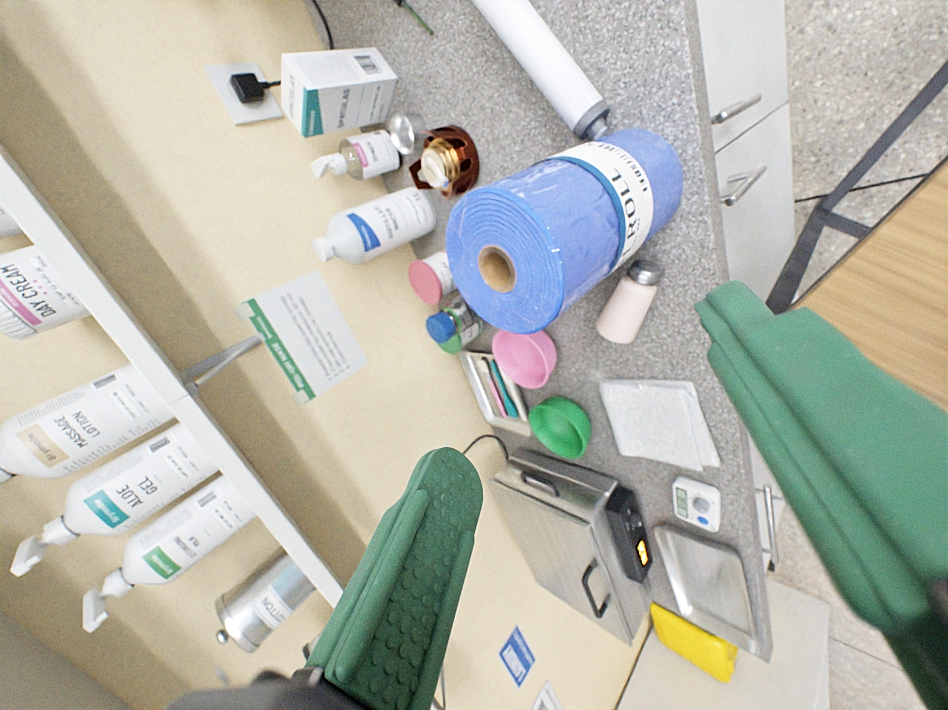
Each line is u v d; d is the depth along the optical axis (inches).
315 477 27.90
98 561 20.36
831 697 73.69
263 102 24.38
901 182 33.81
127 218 20.58
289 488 26.72
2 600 18.19
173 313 22.05
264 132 24.80
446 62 20.34
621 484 28.95
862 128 33.74
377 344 30.82
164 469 18.15
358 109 23.40
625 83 15.22
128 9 20.29
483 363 32.76
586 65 15.84
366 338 30.15
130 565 17.72
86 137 19.44
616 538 28.00
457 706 38.33
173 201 21.85
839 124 34.55
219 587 24.13
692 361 19.54
